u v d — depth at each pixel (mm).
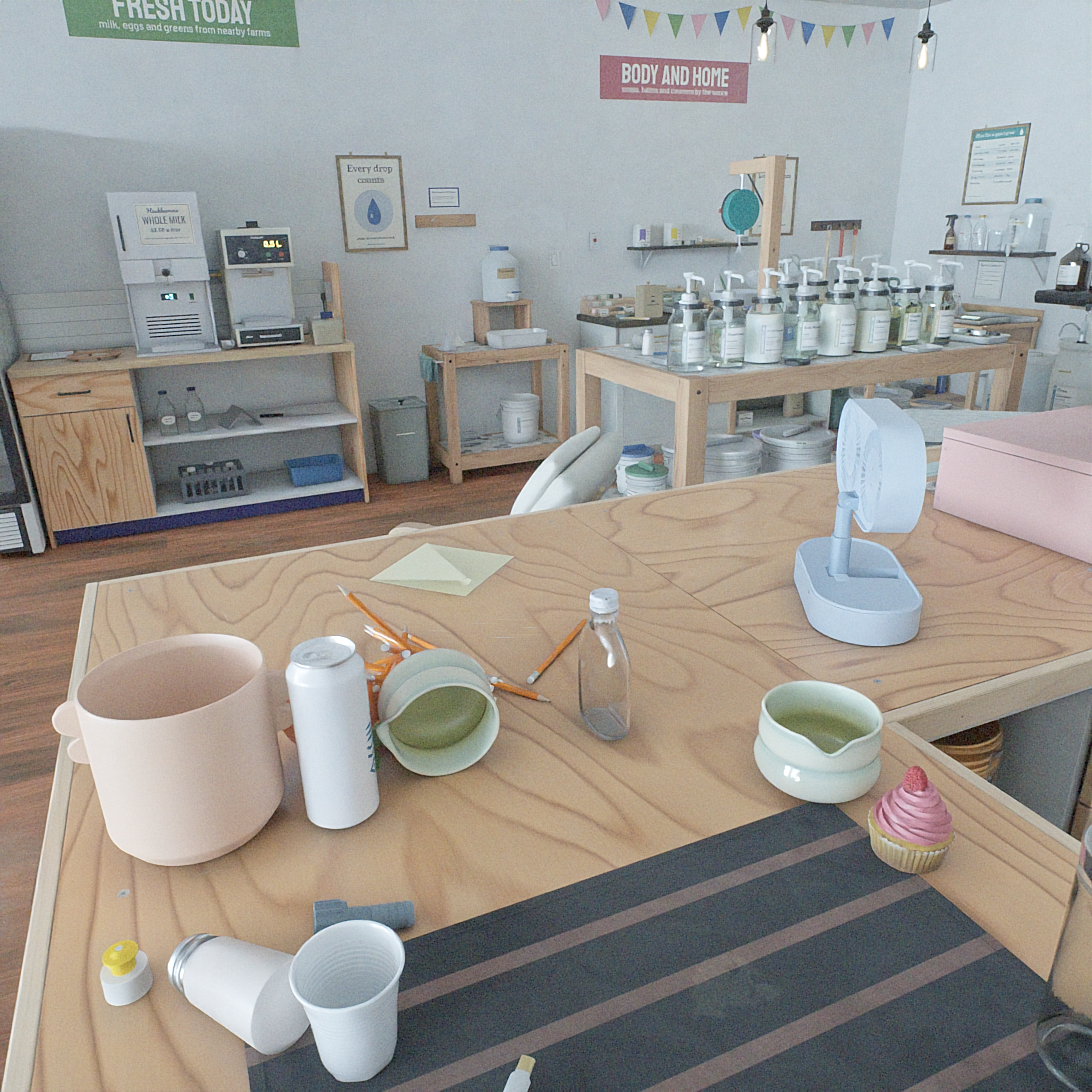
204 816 691
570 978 603
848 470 1172
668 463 4181
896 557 1321
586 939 635
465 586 1254
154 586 1285
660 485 3741
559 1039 558
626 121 5372
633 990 592
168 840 689
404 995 593
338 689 704
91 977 615
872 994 584
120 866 721
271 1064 546
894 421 1015
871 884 680
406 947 632
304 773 740
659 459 5586
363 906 641
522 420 5333
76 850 741
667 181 5614
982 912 651
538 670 1002
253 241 4300
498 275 5112
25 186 4251
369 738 747
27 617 3532
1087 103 5024
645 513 1545
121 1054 557
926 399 6020
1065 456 1285
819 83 5827
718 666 1016
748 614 1145
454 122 4963
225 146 4540
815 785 750
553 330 5632
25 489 4030
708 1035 558
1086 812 1122
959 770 816
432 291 5230
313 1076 538
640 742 873
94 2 4121
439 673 798
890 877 686
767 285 3353
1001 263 5695
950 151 5918
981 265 5835
